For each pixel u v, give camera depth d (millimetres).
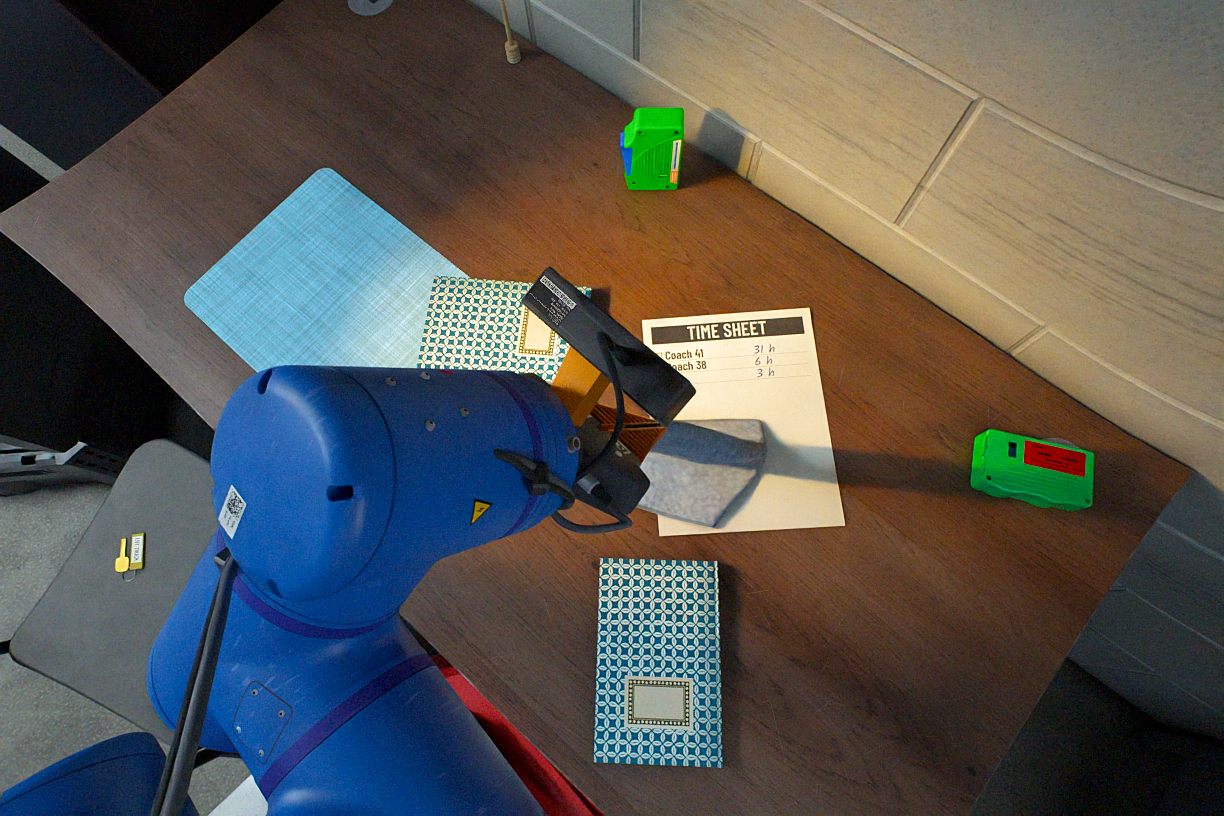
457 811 297
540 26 951
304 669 310
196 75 1003
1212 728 1226
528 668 730
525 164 924
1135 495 750
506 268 878
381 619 326
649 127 790
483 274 877
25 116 1244
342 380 268
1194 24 481
